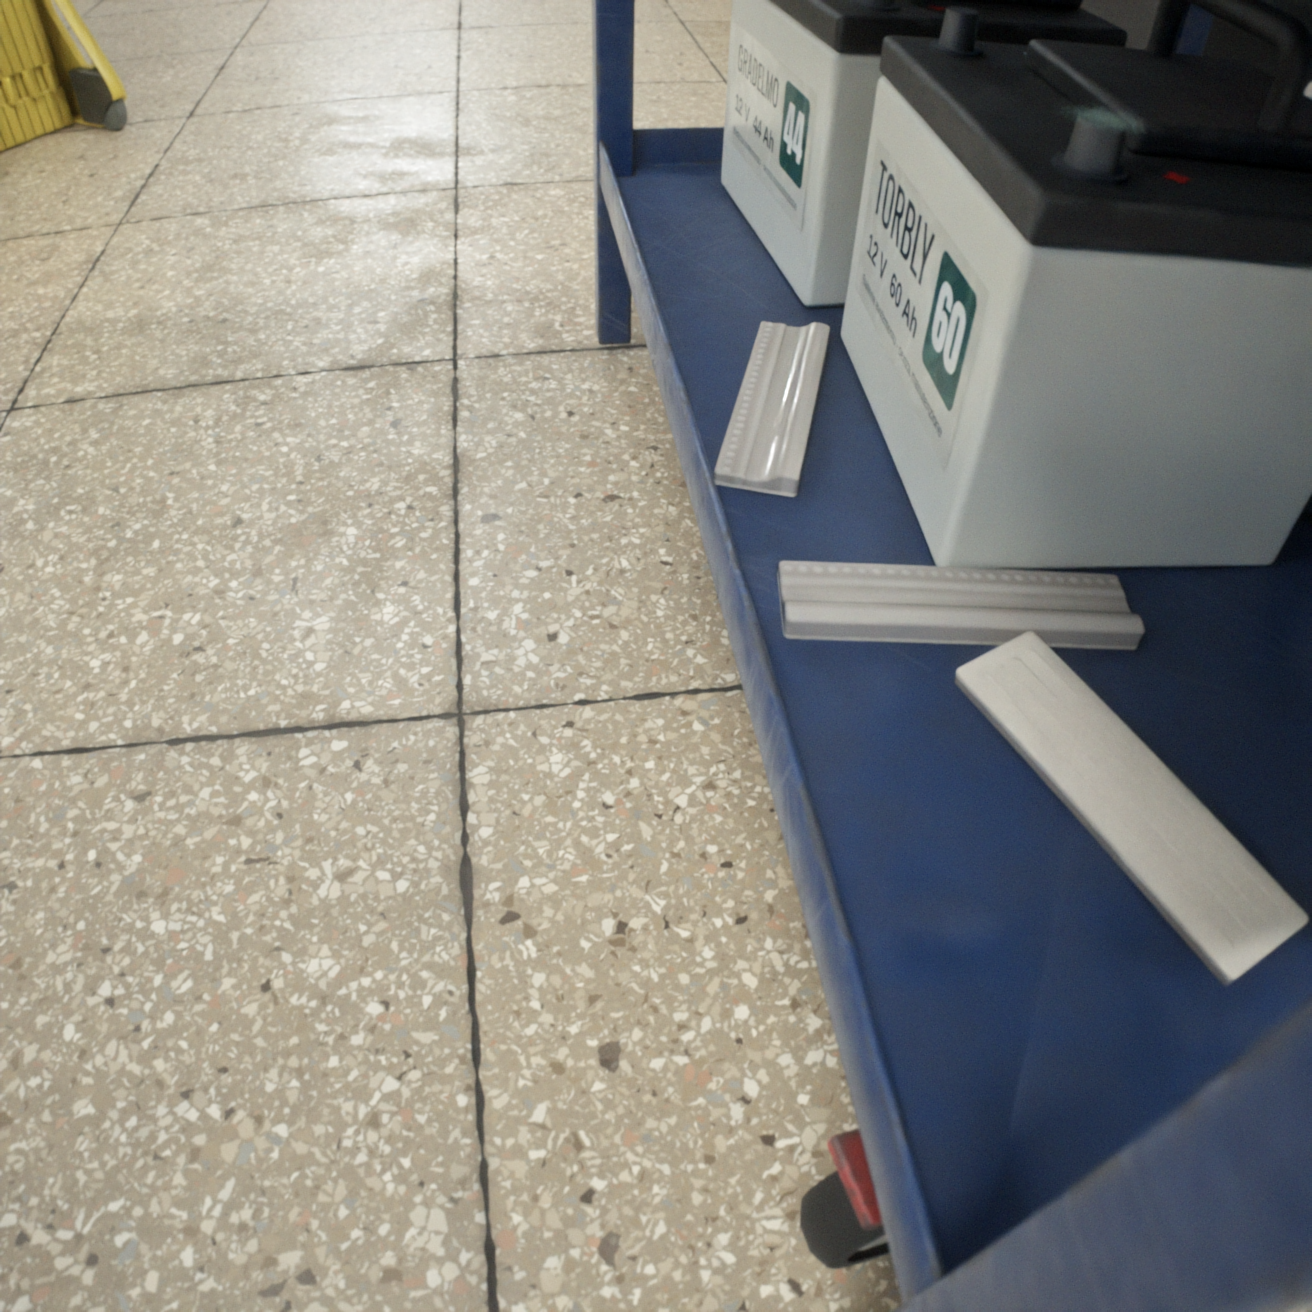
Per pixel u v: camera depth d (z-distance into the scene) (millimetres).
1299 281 337
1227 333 353
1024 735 370
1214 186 330
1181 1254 121
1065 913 329
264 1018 463
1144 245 325
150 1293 376
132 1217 396
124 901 502
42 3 1243
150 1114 428
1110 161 318
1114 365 362
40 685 600
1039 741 368
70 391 831
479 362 855
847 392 537
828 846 346
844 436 509
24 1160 409
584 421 797
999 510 413
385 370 846
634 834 541
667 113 1321
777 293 613
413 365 852
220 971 479
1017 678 386
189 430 787
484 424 792
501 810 549
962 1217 263
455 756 573
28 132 1286
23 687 599
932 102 395
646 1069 455
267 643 629
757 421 502
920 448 450
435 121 1293
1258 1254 106
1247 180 338
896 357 473
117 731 578
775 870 528
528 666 620
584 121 1291
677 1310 383
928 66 410
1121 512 418
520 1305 383
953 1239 259
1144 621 425
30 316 929
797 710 387
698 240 663
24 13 1207
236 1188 409
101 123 1309
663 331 518
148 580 666
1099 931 324
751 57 610
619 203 635
